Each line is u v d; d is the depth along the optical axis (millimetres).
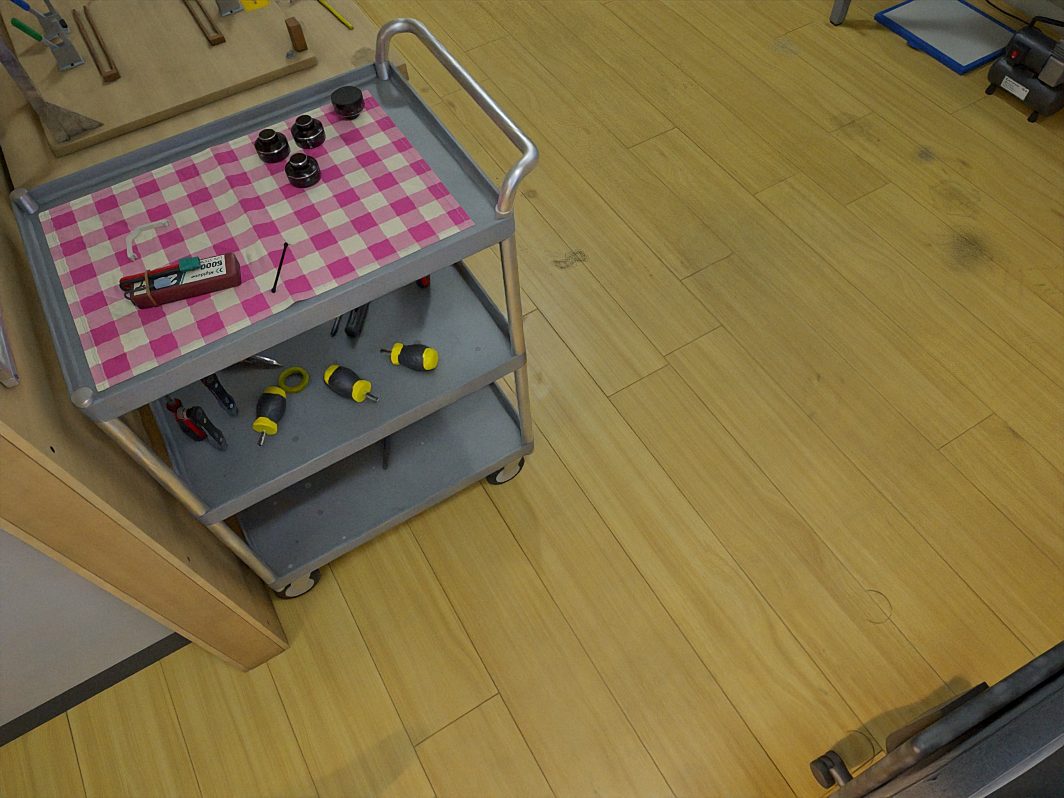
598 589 1601
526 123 2438
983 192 2201
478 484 1744
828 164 2287
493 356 1348
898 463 1737
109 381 940
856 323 1959
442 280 1450
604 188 2263
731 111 2437
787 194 2223
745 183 2254
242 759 1444
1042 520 1651
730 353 1921
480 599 1598
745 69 2554
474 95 1094
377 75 1263
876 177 2250
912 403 1823
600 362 1919
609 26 2716
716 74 2544
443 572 1633
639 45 2648
